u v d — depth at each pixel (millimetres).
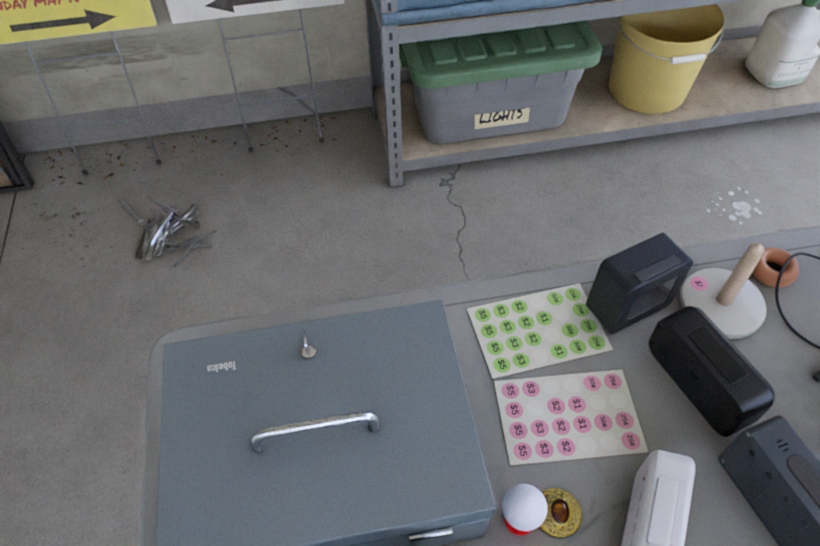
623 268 744
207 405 661
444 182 1982
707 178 1970
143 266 1818
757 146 2045
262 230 1886
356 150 2070
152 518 688
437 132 1889
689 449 719
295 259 1822
